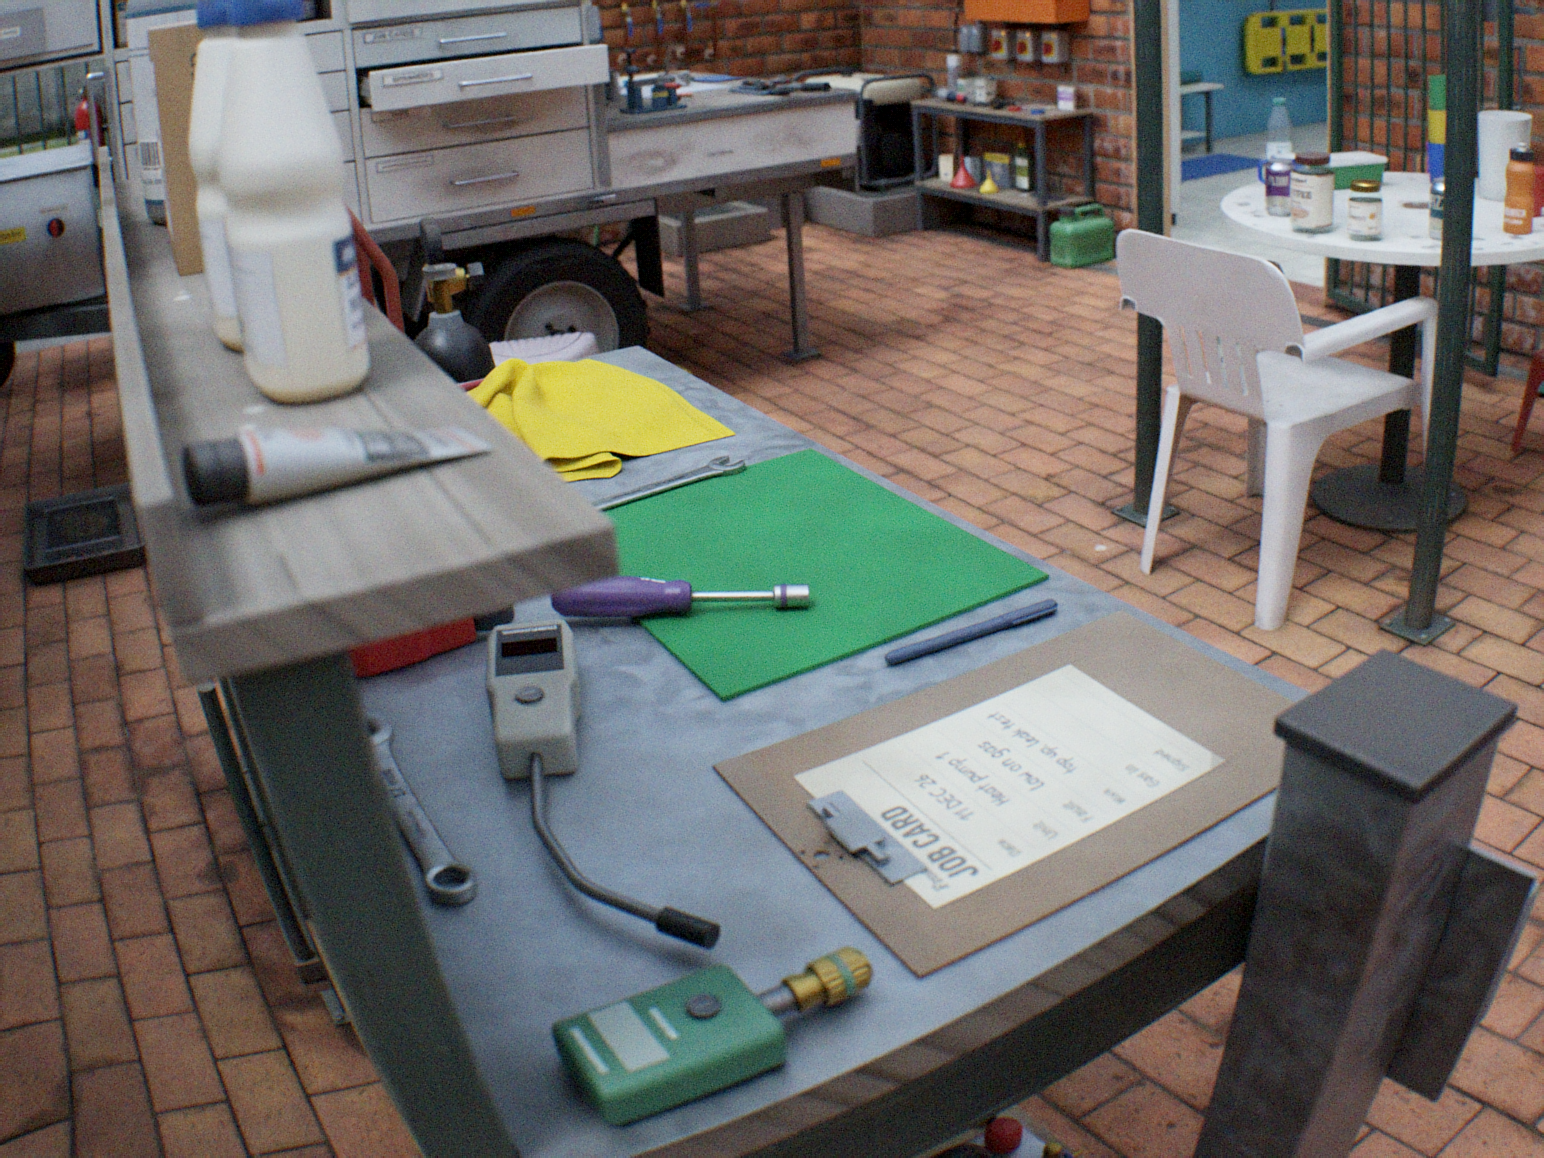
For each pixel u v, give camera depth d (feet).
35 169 10.201
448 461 1.490
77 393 13.935
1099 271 17.375
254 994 4.816
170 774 6.605
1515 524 8.973
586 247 12.119
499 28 11.196
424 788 2.369
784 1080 1.609
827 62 22.316
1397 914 1.652
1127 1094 4.296
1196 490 10.273
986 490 10.591
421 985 1.295
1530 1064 3.805
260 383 1.704
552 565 1.282
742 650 2.887
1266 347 7.641
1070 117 18.416
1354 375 8.670
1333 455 10.702
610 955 1.900
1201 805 2.198
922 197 20.247
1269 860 1.826
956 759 2.423
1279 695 2.530
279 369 1.673
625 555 3.396
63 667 7.700
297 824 1.193
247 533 1.288
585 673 2.826
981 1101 2.111
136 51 3.038
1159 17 9.023
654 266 12.555
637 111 12.197
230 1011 4.653
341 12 10.398
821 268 18.346
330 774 1.209
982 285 16.979
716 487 3.827
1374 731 1.696
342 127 10.569
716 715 2.645
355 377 1.733
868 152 20.829
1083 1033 2.236
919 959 1.863
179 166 2.504
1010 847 2.136
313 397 1.705
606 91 13.552
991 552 3.312
